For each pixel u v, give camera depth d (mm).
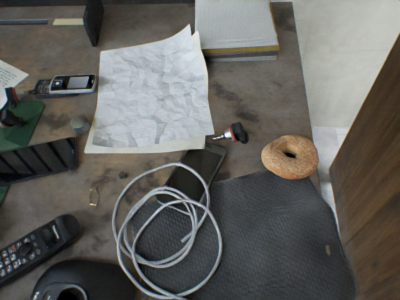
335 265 443
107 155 570
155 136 585
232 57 677
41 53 741
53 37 771
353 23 1100
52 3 1039
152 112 618
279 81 643
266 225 474
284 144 531
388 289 852
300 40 1170
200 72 658
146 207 509
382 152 904
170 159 557
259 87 637
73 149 571
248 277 431
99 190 532
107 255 471
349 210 1138
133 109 625
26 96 666
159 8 809
